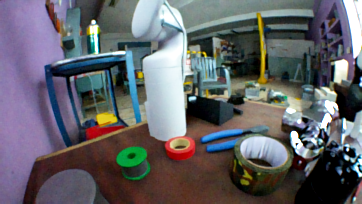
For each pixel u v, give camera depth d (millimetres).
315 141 119
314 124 137
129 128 374
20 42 146
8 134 92
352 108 90
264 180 114
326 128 118
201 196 147
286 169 105
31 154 172
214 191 152
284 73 4316
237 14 4814
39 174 138
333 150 60
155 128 299
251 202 119
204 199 141
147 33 225
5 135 80
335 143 64
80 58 345
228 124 349
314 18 2159
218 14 5063
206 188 159
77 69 569
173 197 149
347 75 799
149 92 274
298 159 122
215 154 234
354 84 82
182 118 304
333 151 59
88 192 90
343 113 654
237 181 147
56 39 635
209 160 219
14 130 121
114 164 218
